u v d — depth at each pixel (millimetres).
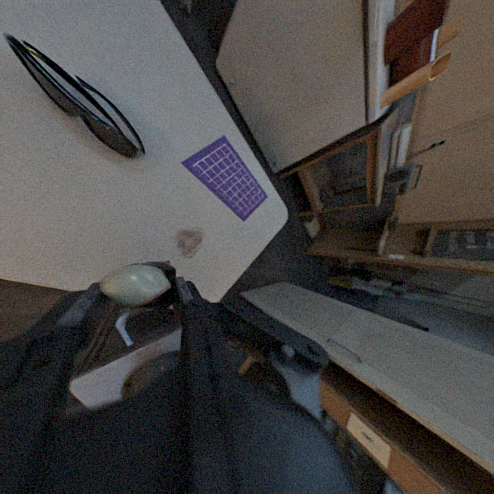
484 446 392
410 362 672
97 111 199
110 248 240
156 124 243
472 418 457
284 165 1217
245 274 1454
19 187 174
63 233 204
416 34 516
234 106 995
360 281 3354
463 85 769
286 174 1361
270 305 1189
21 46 130
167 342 523
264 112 932
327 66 647
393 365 648
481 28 634
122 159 226
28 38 157
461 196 1196
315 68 669
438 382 577
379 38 532
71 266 216
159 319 759
